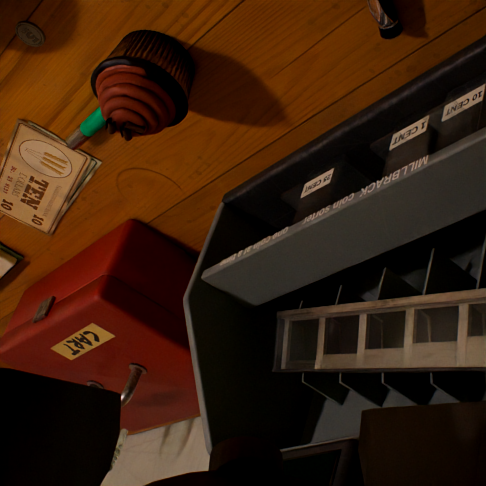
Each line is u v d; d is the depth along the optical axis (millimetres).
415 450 165
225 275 623
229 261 611
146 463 1167
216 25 540
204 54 564
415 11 486
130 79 537
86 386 173
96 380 861
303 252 569
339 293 600
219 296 644
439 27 490
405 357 505
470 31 486
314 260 573
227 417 617
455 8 476
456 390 510
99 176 717
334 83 552
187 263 770
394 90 538
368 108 553
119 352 786
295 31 525
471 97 485
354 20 504
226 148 638
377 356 527
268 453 111
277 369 611
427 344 491
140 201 730
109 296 715
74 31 581
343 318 595
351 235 538
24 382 141
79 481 173
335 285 716
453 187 473
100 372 840
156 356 769
